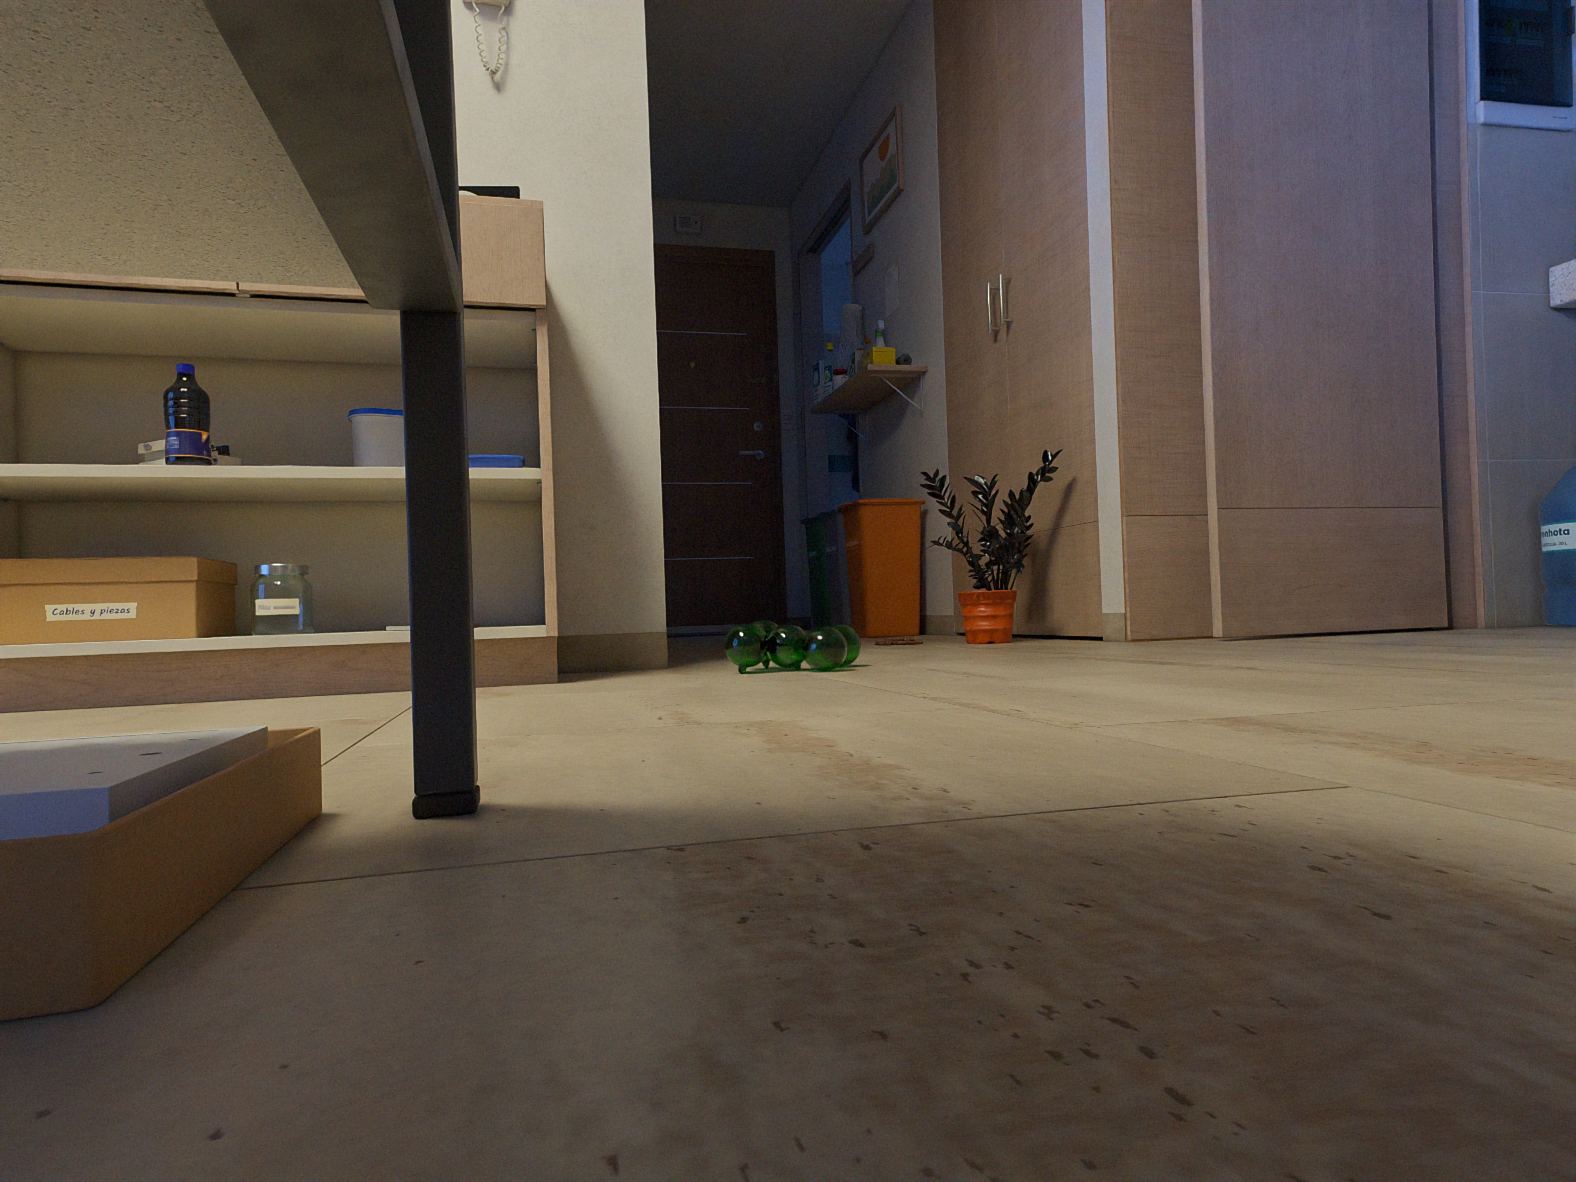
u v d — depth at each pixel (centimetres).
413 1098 22.0
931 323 360.1
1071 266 266.6
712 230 540.4
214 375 176.9
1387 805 48.7
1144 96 249.1
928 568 369.4
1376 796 50.9
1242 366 236.5
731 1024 25.2
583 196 194.6
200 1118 21.6
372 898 38.1
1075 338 265.4
